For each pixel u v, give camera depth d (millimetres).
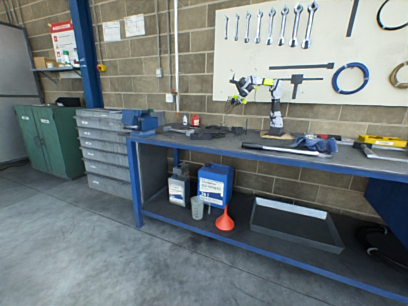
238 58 1610
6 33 2463
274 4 1402
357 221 1494
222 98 1766
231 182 1676
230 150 1019
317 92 1444
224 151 1079
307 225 1429
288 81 1504
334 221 1487
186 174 1928
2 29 2424
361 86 1303
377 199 1243
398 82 1229
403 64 1197
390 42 1207
